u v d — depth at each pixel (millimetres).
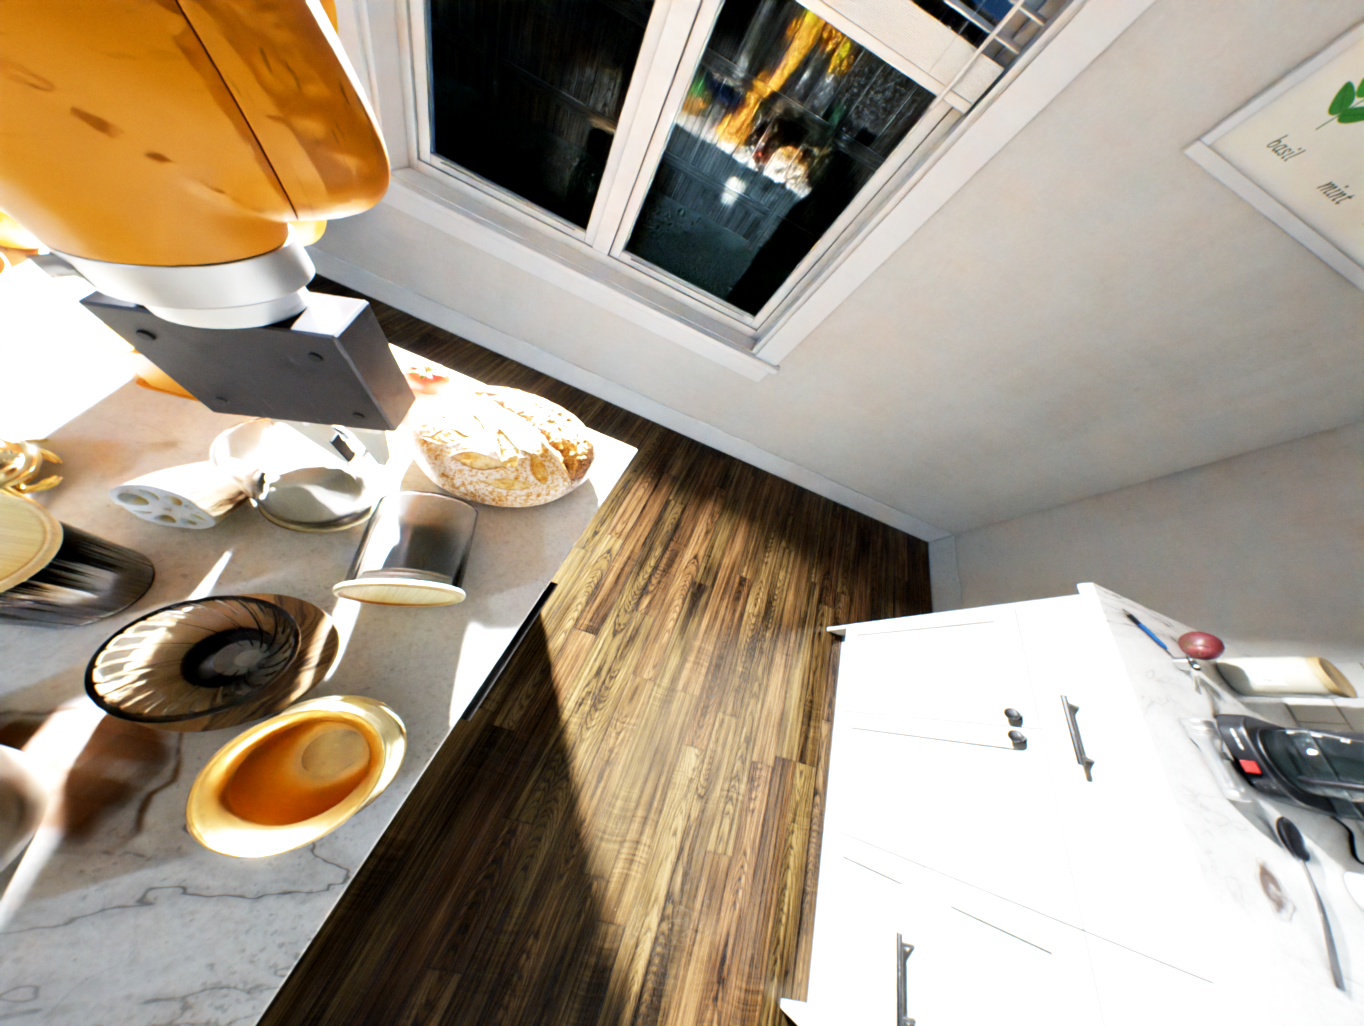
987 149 938
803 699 1541
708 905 1112
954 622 1288
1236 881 675
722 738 1359
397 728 346
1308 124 802
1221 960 600
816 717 1521
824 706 1557
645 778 1217
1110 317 1176
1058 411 1466
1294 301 1043
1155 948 663
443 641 446
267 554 430
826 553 2001
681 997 999
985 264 1143
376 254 1631
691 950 1051
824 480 2110
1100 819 794
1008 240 1084
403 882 935
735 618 1620
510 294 1633
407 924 904
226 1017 281
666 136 1160
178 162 131
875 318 1348
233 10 120
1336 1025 598
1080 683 942
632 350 1719
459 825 1018
